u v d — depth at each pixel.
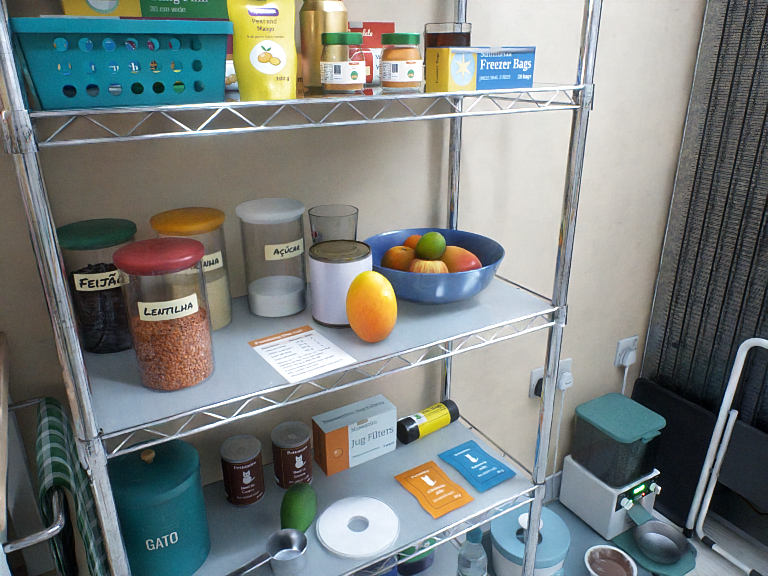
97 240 0.792
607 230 1.551
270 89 0.726
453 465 1.199
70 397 0.648
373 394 1.328
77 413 0.654
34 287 0.913
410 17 1.080
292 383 0.786
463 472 1.177
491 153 1.276
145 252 0.723
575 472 1.710
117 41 0.576
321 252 0.927
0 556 0.596
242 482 1.079
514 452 1.658
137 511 0.873
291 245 0.936
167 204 0.972
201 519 0.959
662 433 1.748
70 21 0.544
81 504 0.765
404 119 0.741
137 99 0.608
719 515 1.684
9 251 0.880
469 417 1.516
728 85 1.425
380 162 1.146
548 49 1.262
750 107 1.391
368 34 0.971
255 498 1.105
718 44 1.427
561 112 1.338
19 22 0.524
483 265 1.089
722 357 1.572
